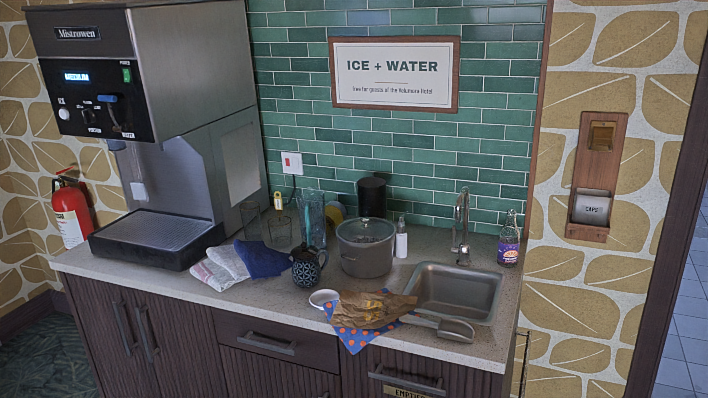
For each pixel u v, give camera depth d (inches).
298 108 71.05
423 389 48.49
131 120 54.46
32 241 110.79
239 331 58.18
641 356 65.90
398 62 62.29
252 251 60.63
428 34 60.15
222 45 62.98
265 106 73.04
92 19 51.03
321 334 53.23
